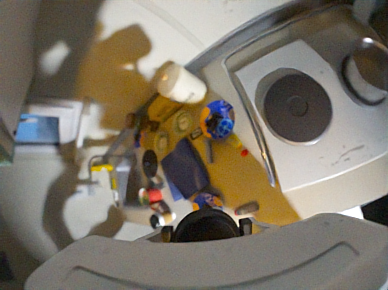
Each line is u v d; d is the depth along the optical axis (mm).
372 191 121
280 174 285
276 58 264
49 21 93
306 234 51
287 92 253
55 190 693
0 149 88
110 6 147
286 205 280
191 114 478
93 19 158
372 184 123
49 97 292
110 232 930
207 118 395
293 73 242
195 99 414
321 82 198
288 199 278
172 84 337
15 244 283
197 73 455
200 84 394
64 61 220
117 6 155
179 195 514
